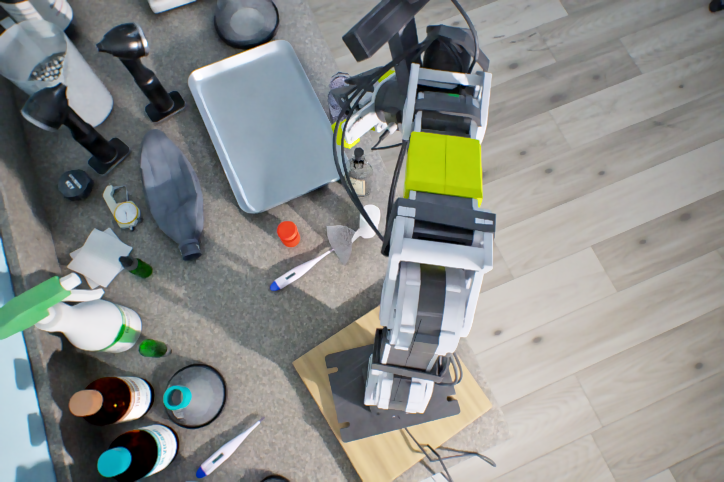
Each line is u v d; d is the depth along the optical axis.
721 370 1.627
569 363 1.630
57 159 0.835
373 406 0.649
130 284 0.775
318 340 0.752
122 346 0.717
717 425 1.579
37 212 0.781
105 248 0.782
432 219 0.382
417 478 0.698
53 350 0.674
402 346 0.423
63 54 0.796
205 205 0.813
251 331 0.755
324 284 0.777
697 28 2.010
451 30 0.498
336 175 0.826
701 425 1.578
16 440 0.570
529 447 1.556
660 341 1.652
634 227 1.767
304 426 0.717
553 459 1.546
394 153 1.844
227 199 0.816
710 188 1.811
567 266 1.724
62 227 0.801
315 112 0.860
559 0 2.048
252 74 0.882
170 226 0.761
